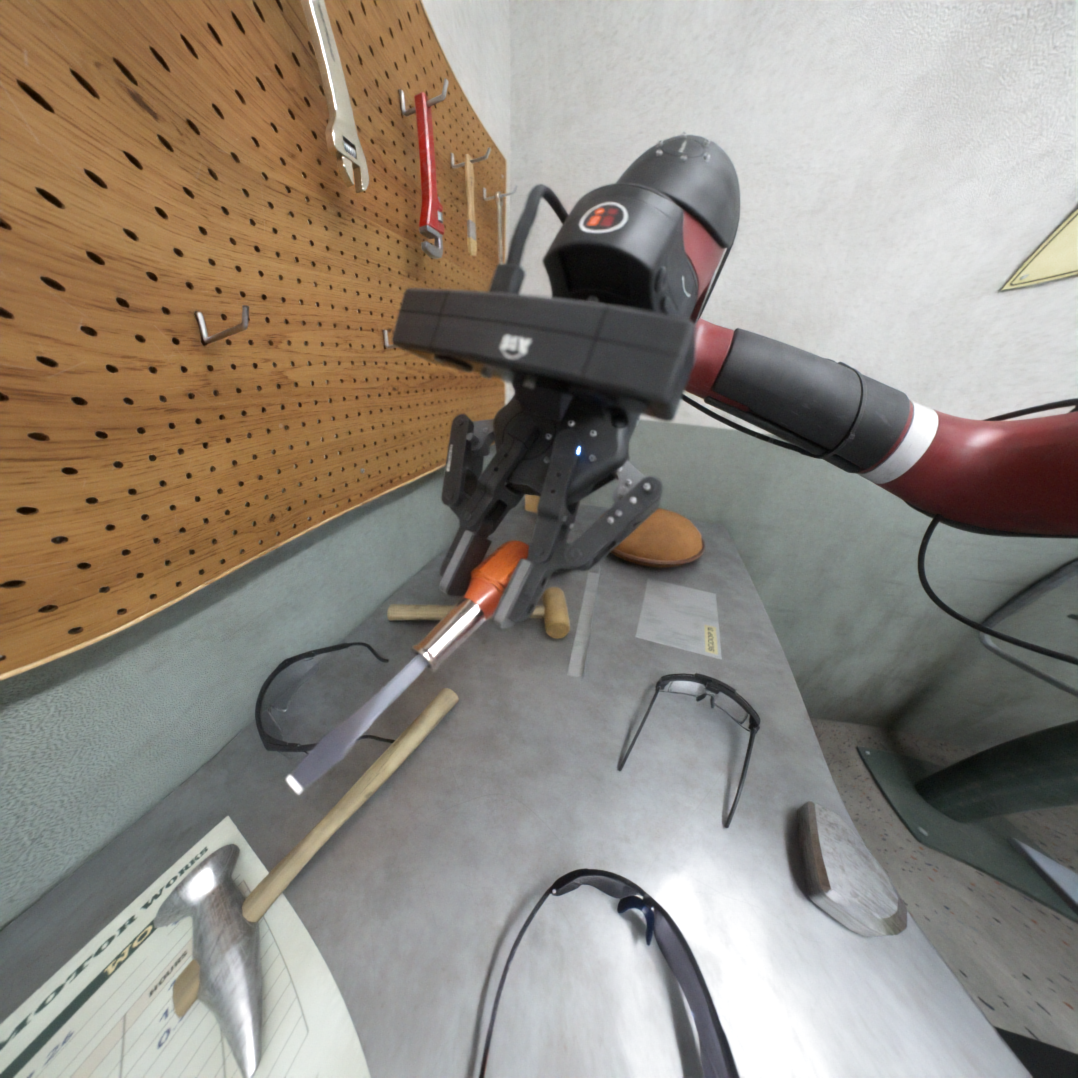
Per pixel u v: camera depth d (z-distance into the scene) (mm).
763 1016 183
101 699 232
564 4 612
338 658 485
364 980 187
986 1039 195
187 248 229
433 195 436
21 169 175
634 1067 169
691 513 1051
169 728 278
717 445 940
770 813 284
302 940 200
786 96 568
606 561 787
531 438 173
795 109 571
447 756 359
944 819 853
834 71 546
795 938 206
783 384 265
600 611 618
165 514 252
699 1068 171
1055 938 729
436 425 681
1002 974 674
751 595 663
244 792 285
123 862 236
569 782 336
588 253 137
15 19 180
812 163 591
